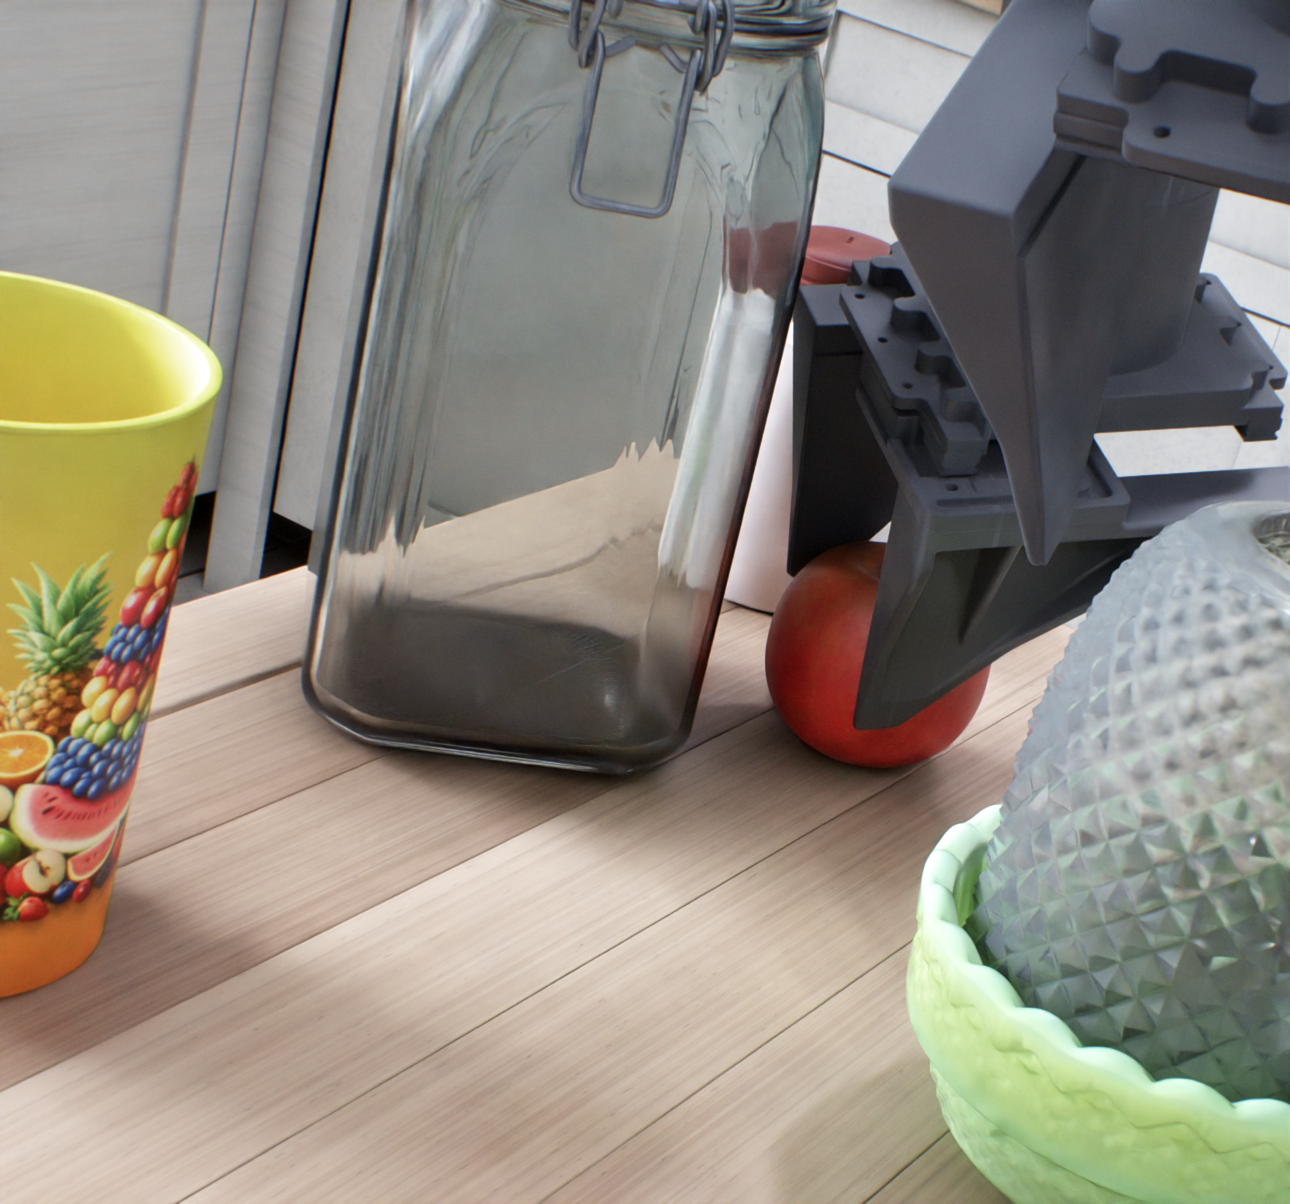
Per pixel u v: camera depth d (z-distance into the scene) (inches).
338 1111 18.95
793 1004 21.82
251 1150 18.30
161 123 94.56
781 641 25.49
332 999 20.25
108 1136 18.06
